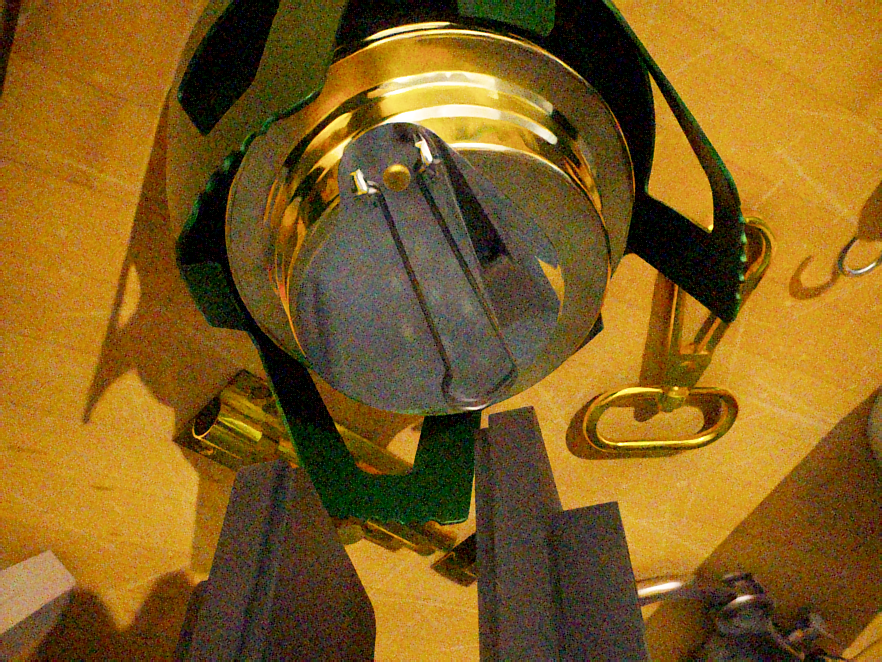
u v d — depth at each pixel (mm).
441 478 200
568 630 92
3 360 226
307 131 159
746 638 350
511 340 174
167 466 259
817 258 249
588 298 172
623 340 257
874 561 356
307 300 160
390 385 177
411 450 271
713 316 257
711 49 204
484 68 157
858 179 235
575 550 100
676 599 350
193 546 283
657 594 326
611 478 296
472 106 153
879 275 257
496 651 84
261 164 162
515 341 175
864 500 328
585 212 159
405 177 147
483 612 88
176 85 172
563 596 96
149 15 180
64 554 275
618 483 298
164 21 181
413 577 313
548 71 160
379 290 161
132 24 180
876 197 239
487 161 149
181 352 233
